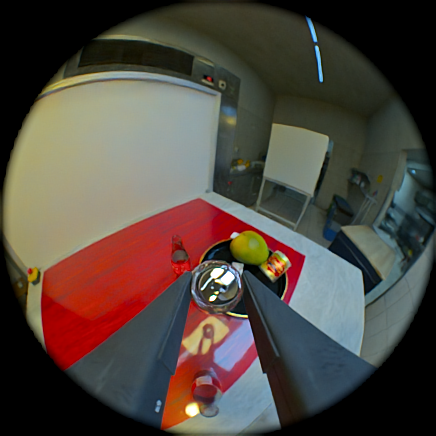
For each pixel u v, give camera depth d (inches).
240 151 104.04
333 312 10.75
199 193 39.10
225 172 51.10
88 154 12.36
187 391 4.18
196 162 32.57
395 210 80.24
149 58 10.95
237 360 7.72
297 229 86.18
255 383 5.16
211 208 32.60
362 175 65.68
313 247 23.01
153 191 26.89
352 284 13.92
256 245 16.89
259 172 87.61
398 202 71.57
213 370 6.68
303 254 21.25
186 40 20.16
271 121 122.17
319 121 87.18
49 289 5.88
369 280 15.20
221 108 32.86
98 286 11.46
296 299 13.81
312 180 57.80
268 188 115.01
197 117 25.28
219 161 45.26
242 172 69.41
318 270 17.86
